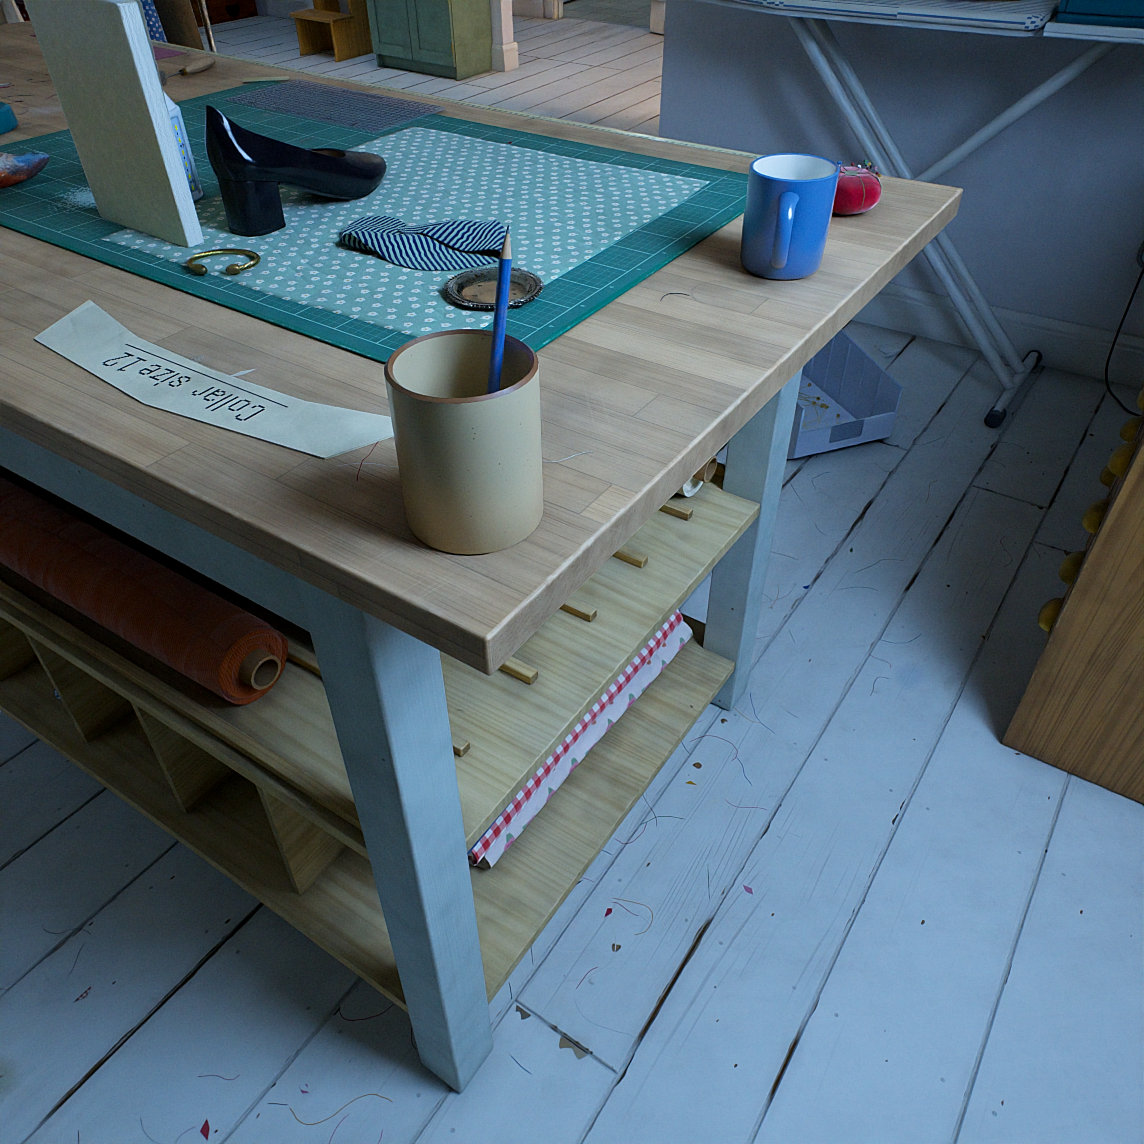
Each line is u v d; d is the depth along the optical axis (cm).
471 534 55.9
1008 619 185.8
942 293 272.7
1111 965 131.9
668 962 131.9
